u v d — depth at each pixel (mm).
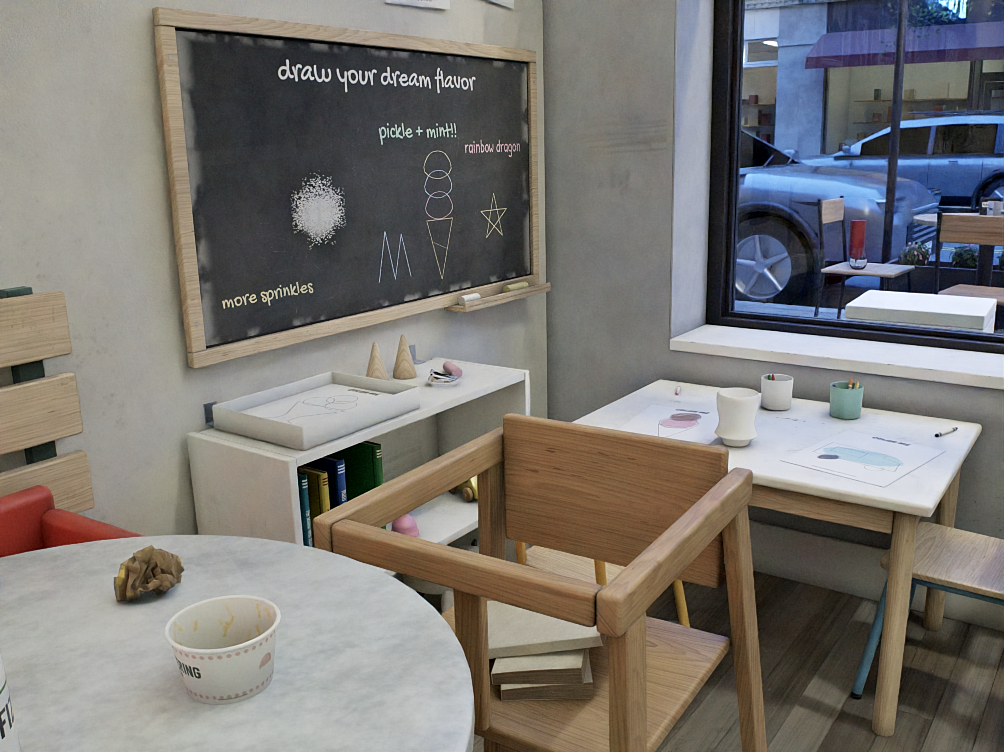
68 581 805
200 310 1632
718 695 1885
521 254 2459
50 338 1377
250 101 1672
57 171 1418
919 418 2051
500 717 1011
